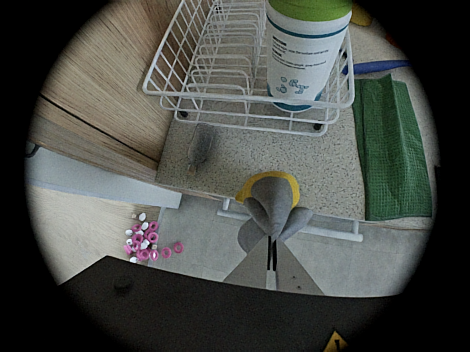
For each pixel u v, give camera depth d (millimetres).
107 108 243
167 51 349
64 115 185
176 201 1270
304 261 1088
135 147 313
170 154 386
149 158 369
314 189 319
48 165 452
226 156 363
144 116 322
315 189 319
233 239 1194
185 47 410
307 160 334
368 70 341
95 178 626
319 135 318
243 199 286
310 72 234
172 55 368
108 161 403
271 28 204
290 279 88
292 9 162
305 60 215
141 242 1240
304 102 230
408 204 279
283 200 180
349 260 1041
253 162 351
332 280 1031
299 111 328
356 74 359
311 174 327
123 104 270
